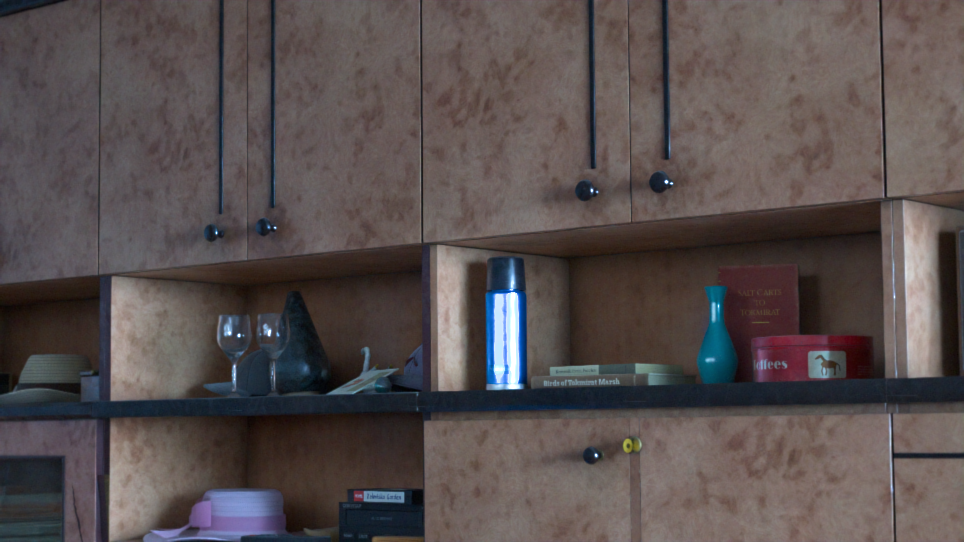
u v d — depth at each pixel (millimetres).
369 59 3363
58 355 4163
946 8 2634
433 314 3253
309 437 3971
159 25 3750
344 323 3924
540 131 3097
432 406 3196
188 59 3686
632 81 2981
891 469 2647
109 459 3802
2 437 4007
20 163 4024
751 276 3119
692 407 2894
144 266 3735
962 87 2611
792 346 2844
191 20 3687
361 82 3373
